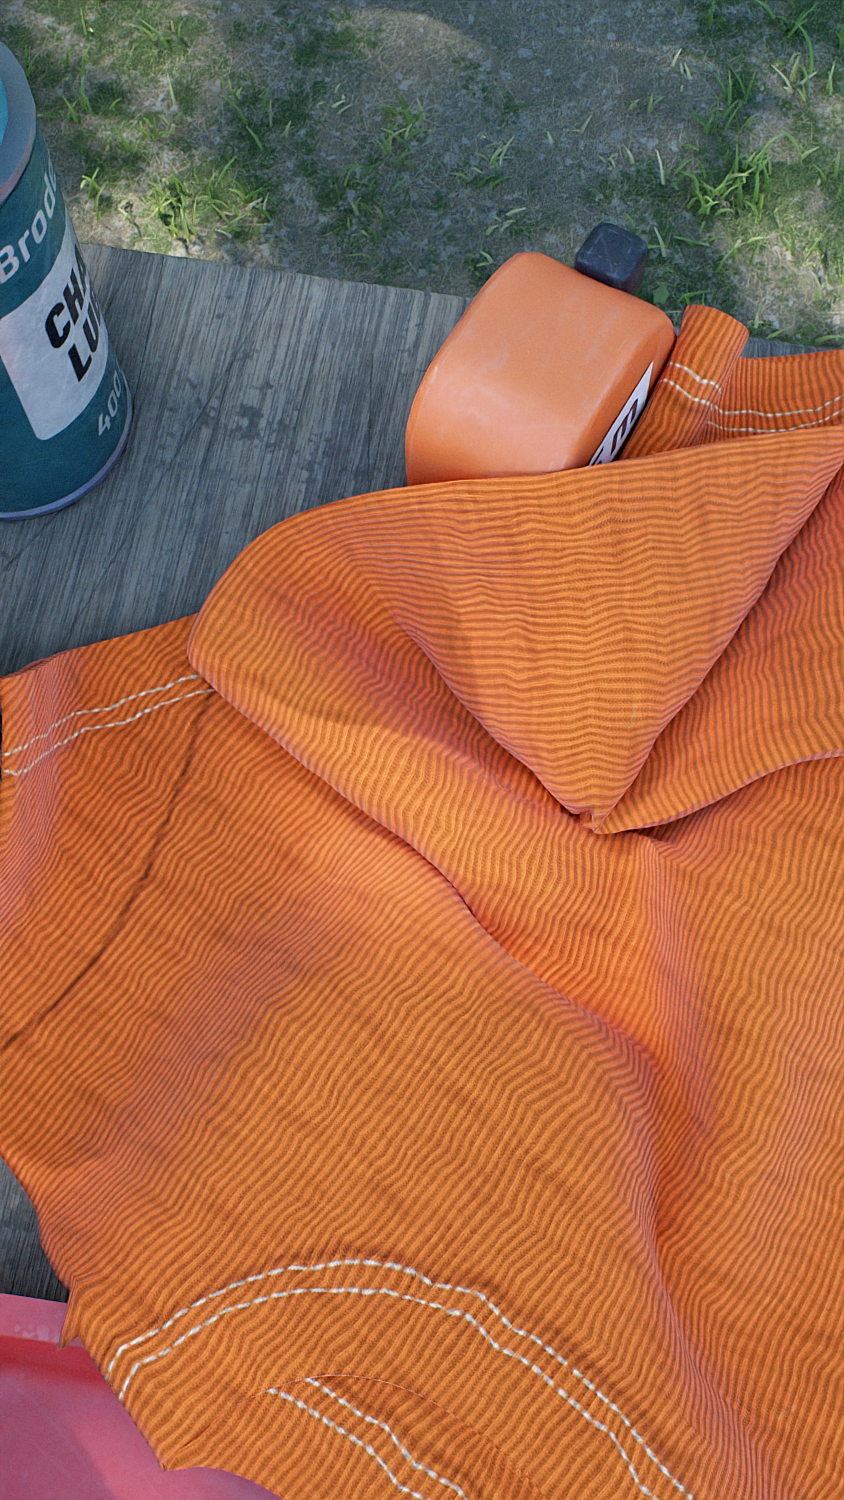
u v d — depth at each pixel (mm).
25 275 393
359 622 448
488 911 419
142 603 467
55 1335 371
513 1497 357
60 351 424
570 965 423
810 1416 386
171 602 467
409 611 445
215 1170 383
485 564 417
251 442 485
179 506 478
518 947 423
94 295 441
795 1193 397
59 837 435
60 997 424
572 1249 371
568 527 401
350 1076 390
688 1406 363
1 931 418
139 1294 371
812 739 405
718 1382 382
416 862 422
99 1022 422
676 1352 370
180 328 499
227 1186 381
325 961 403
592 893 421
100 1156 402
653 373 437
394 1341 366
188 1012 415
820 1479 381
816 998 398
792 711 411
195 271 506
